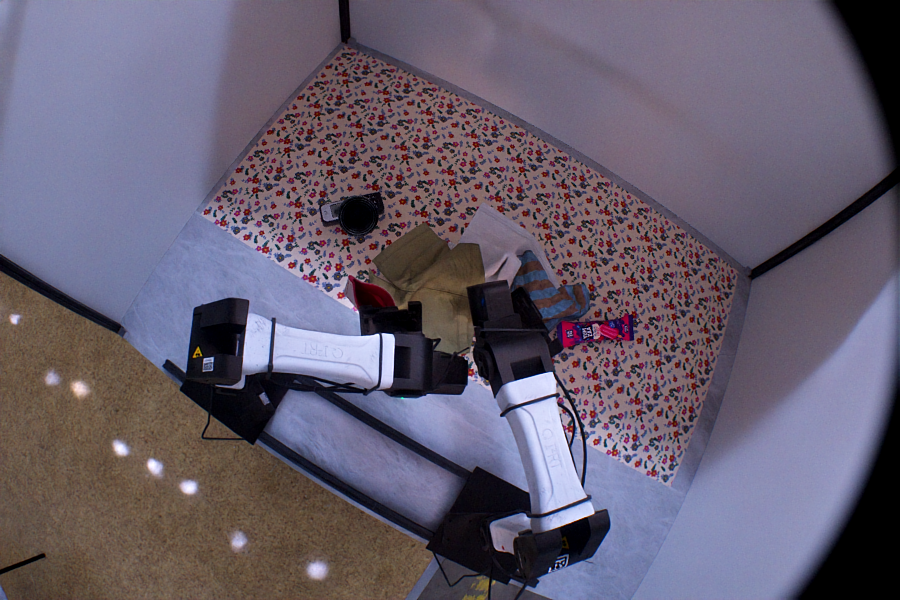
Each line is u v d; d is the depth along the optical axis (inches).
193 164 38.03
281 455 34.85
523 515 27.18
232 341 22.31
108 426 67.18
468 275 39.19
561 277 40.95
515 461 35.83
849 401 18.86
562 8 31.75
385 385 22.28
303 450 35.76
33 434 65.18
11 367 68.88
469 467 35.65
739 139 30.55
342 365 21.62
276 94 44.03
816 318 27.05
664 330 39.55
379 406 37.11
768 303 36.27
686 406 37.19
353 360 21.82
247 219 41.92
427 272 38.17
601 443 36.24
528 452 19.44
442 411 37.09
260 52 37.54
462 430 36.62
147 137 30.73
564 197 43.56
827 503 16.26
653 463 35.53
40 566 56.20
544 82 40.15
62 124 22.34
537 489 18.56
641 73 32.46
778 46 21.11
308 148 44.43
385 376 22.24
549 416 19.87
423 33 42.97
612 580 31.99
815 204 28.58
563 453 19.00
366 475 35.29
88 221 28.97
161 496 64.10
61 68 19.90
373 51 48.85
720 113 30.02
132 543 60.75
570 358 38.63
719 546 25.11
